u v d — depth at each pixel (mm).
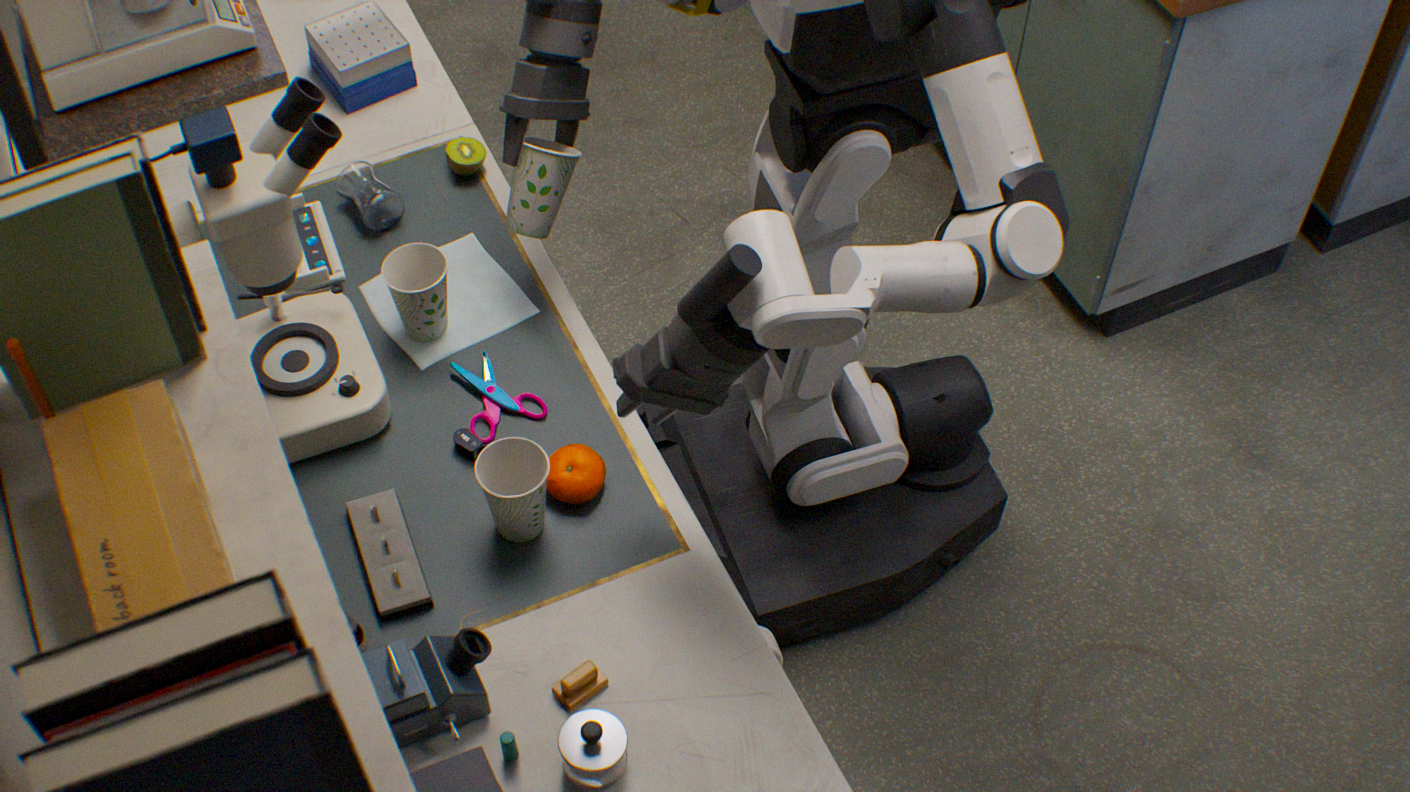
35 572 1093
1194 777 2443
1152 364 2978
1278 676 2556
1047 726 2504
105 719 799
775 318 1392
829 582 2477
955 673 2565
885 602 2557
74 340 1138
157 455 1075
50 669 794
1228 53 2455
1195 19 2346
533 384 1840
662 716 1578
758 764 1546
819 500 2473
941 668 2571
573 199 3235
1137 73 2480
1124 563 2698
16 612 1034
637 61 3511
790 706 1586
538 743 1557
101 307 1126
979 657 2584
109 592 1005
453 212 2014
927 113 1898
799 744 1560
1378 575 2680
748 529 2538
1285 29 2473
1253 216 2906
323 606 1082
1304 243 3192
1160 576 2682
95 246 1080
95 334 1144
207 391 1199
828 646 2596
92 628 1066
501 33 3574
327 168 2067
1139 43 2443
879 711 2522
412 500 1737
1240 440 2867
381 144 2095
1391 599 2648
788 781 1534
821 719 2513
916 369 2512
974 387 2496
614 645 1628
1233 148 2686
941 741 2488
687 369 1495
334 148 2091
